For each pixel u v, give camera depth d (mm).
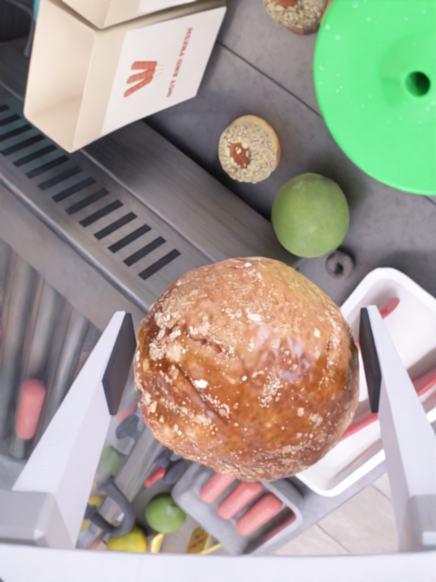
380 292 541
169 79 491
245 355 164
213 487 816
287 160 533
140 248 485
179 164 564
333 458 689
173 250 495
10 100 541
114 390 166
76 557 102
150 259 481
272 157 516
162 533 999
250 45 498
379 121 397
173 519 902
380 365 156
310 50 469
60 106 483
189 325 171
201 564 100
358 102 399
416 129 385
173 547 1057
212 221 532
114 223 491
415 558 97
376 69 381
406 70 360
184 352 168
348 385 174
